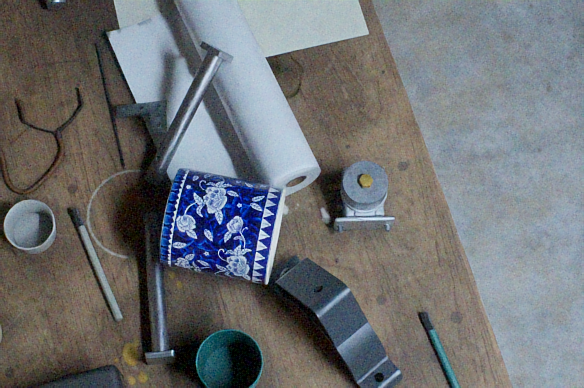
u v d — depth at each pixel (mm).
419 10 2404
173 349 1230
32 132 1315
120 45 1349
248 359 1227
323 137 1322
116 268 1261
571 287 2198
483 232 2234
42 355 1224
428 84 2344
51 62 1348
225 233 1169
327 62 1356
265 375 1223
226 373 1221
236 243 1170
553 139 2308
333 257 1271
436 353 1236
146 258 1248
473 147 2297
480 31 2391
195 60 1351
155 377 1219
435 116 2319
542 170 2283
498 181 2272
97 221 1279
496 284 2197
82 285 1253
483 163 2285
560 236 2235
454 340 1241
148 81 1338
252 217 1171
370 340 1189
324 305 1151
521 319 2174
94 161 1305
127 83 1340
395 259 1272
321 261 1269
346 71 1352
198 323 1241
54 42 1357
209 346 1200
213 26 1292
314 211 1290
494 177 2275
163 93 1334
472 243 2225
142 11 1373
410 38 2380
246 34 1297
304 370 1226
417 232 1284
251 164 1270
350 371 1192
